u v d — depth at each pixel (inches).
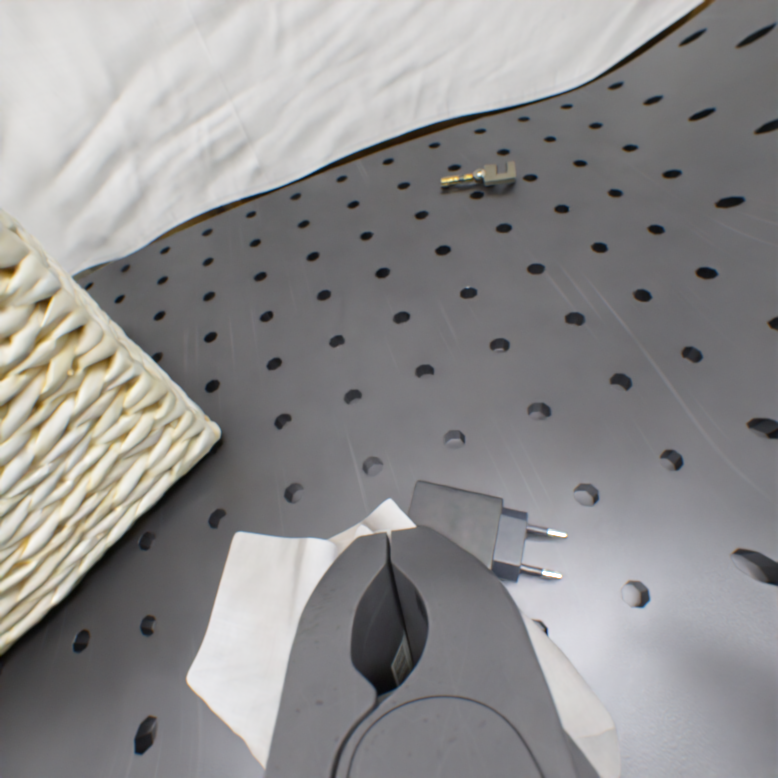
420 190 15.00
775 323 9.24
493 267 12.09
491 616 4.20
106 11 12.58
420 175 15.52
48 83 13.19
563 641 6.96
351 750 3.14
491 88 16.37
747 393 8.32
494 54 15.30
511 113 16.61
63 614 9.66
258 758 6.77
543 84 16.41
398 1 13.70
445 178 14.53
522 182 13.86
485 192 14.03
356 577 5.37
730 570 6.87
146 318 15.16
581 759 3.25
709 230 10.83
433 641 4.06
